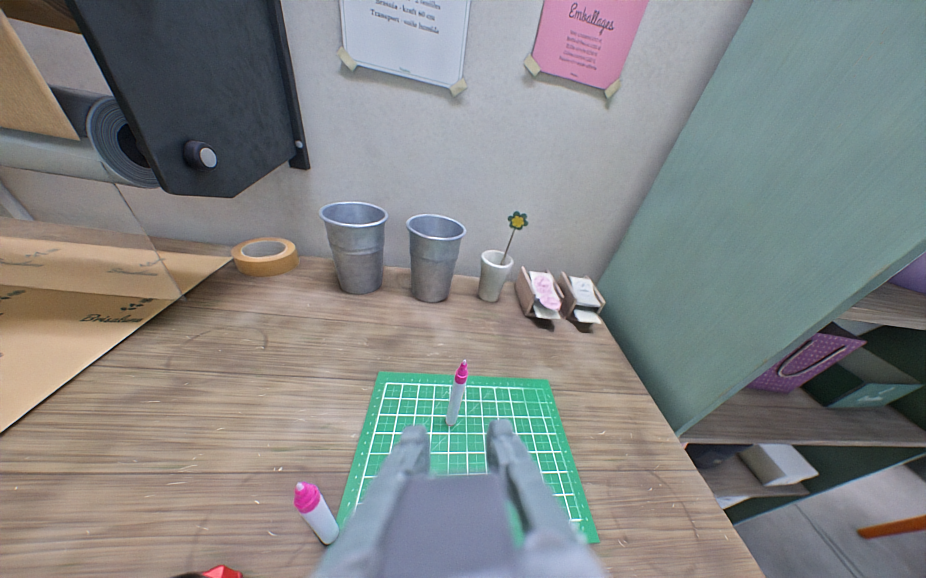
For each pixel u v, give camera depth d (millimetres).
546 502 114
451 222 576
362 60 465
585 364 532
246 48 378
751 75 419
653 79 515
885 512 1346
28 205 569
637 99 533
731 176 431
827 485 813
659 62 500
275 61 439
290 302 508
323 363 418
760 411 605
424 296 582
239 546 248
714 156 463
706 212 465
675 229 524
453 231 582
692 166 503
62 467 267
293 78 472
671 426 483
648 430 437
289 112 489
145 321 410
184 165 311
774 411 613
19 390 310
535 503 113
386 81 488
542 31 460
